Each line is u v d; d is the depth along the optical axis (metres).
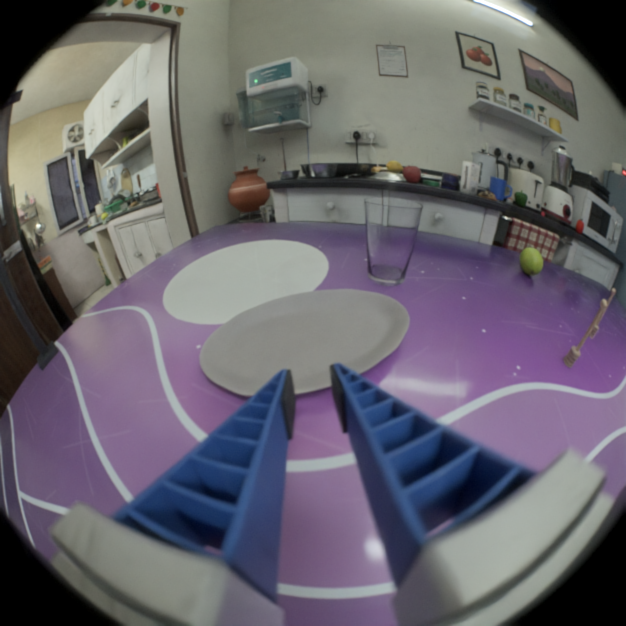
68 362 0.207
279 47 0.686
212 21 0.411
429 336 0.239
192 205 1.050
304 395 0.190
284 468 0.056
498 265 0.399
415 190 0.609
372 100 0.839
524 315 0.251
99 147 1.020
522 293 0.302
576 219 0.503
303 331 0.247
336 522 0.101
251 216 1.324
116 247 1.478
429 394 0.178
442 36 0.370
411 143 0.935
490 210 0.557
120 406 0.166
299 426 0.165
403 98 0.774
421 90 0.701
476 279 0.345
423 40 0.446
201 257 0.488
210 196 1.182
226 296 0.333
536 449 0.101
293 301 0.278
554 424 0.110
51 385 0.163
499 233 1.025
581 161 0.391
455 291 0.314
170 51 0.407
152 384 0.195
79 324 0.292
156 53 0.391
